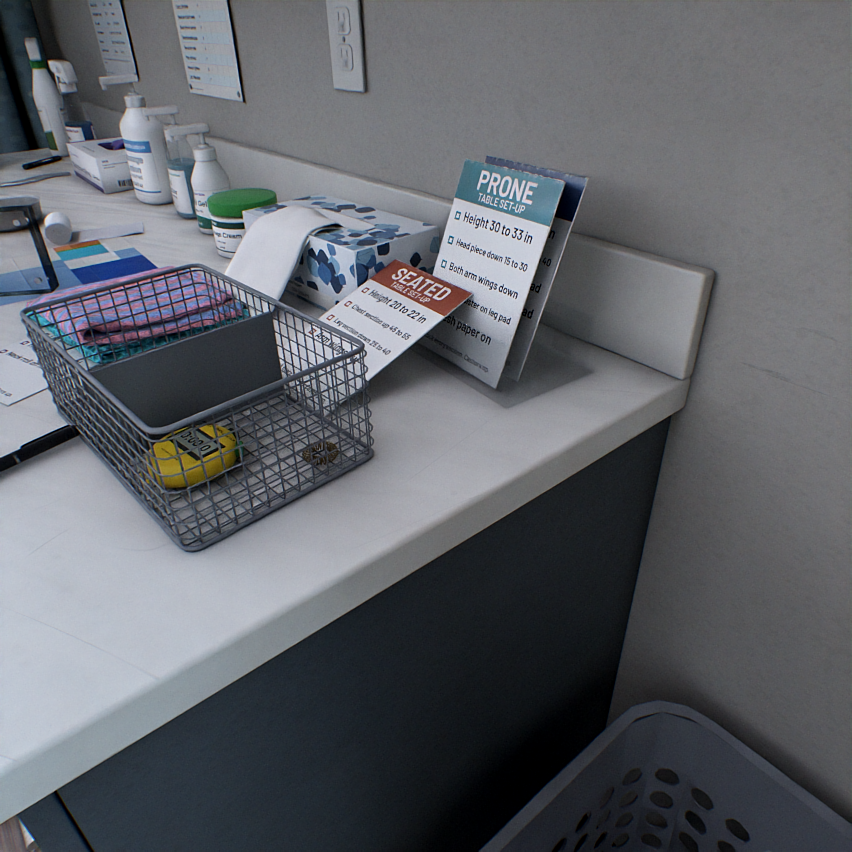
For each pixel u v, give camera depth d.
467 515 0.457
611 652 0.799
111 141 1.392
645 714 0.703
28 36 1.704
